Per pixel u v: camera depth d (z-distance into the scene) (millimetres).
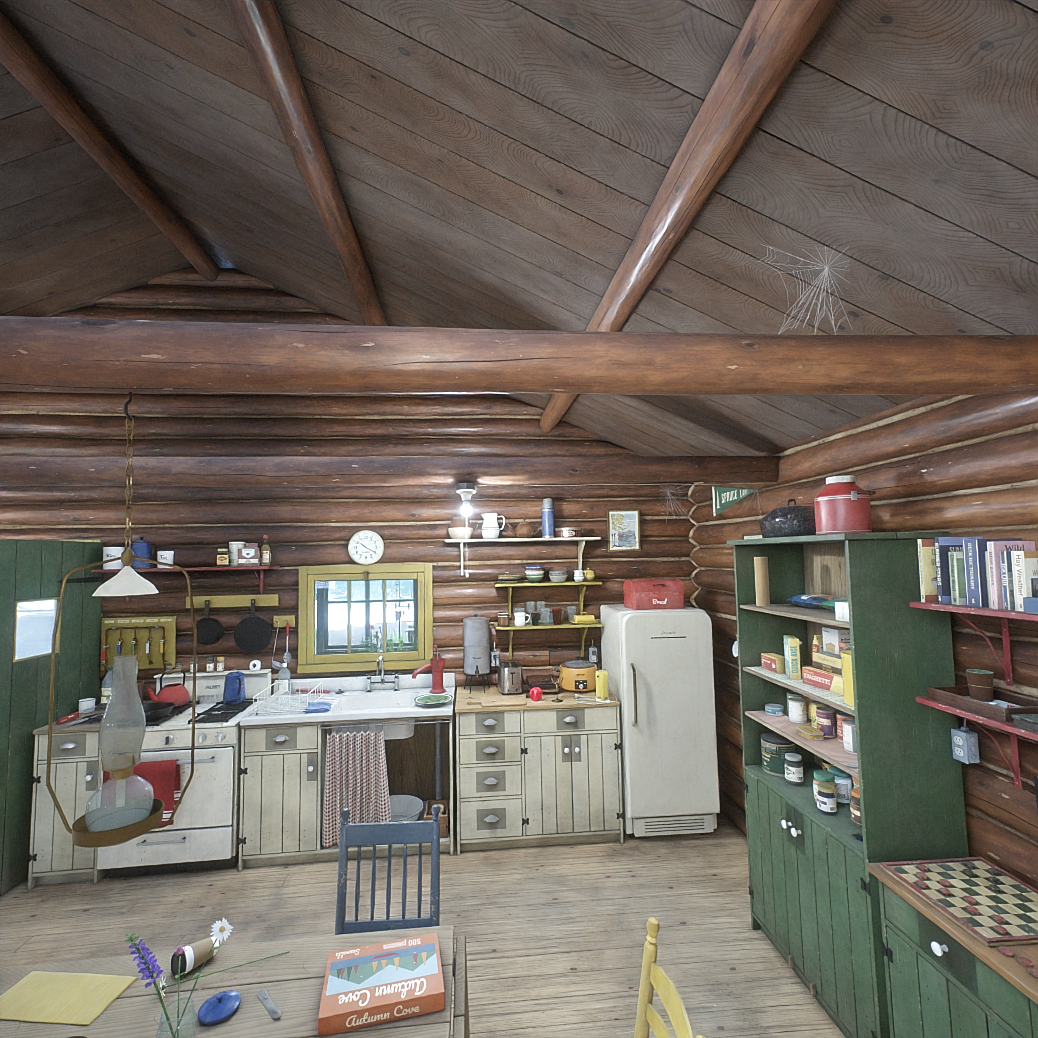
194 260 3864
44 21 2271
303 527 4101
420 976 1431
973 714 1708
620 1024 2211
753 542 2611
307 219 2909
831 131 1345
